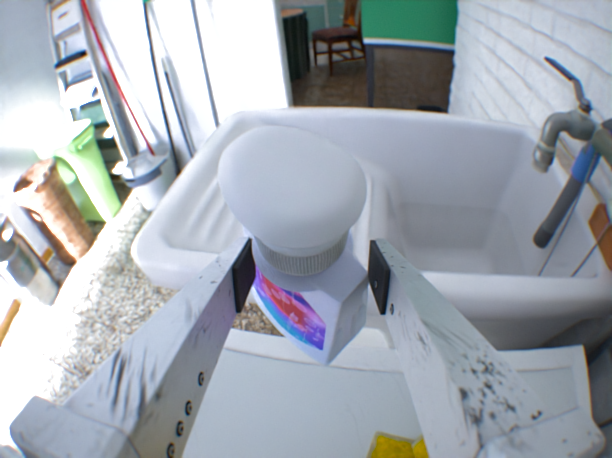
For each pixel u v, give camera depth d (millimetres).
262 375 282
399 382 263
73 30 1240
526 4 493
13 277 1145
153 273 361
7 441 766
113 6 1238
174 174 1919
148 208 1861
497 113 823
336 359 286
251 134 94
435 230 679
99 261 1624
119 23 1321
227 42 1382
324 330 144
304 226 80
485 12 782
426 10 1245
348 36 3023
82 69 1554
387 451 216
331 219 81
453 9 1200
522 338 378
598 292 246
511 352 260
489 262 662
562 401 207
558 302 260
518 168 536
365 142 592
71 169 1531
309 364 287
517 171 540
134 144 1951
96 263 1615
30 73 1287
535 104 566
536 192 473
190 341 66
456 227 662
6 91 1138
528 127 499
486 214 626
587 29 293
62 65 1358
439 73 3229
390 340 446
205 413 256
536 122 574
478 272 658
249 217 83
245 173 86
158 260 350
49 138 1511
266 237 82
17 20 1003
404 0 1236
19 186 1340
